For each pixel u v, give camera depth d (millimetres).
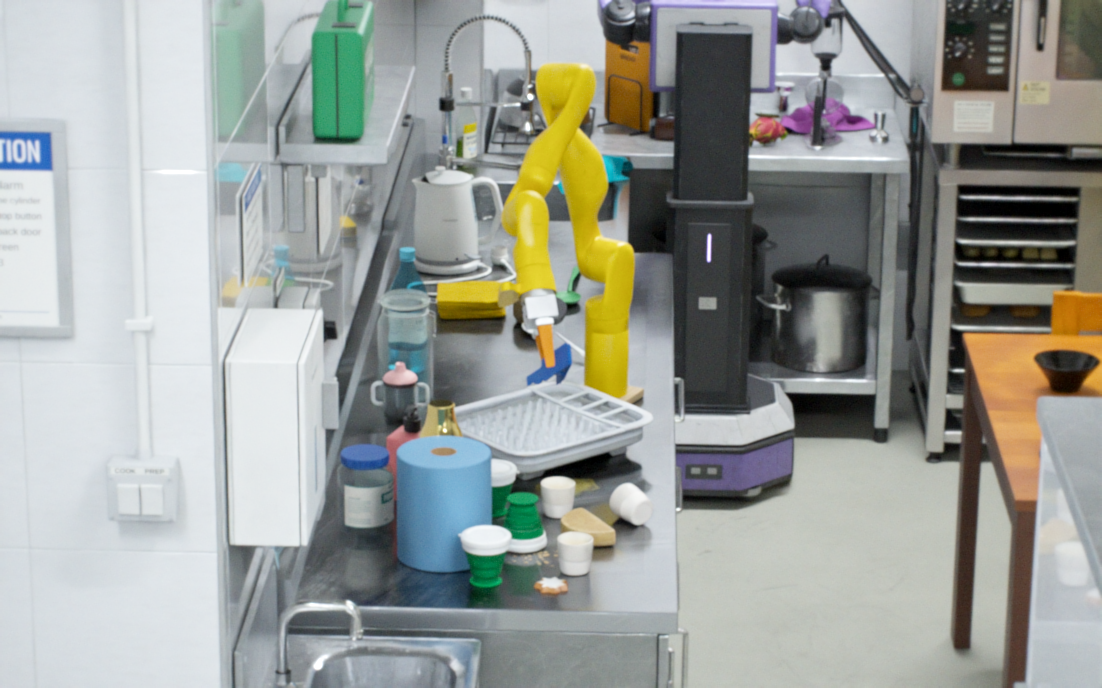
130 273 4495
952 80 8135
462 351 6626
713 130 7932
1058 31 8087
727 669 7168
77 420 4571
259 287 5013
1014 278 8411
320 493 4856
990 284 8339
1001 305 8646
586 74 5961
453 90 8359
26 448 4588
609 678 5294
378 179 7246
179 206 4460
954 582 7297
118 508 4558
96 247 4484
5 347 4538
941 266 8342
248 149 4838
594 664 5287
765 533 8002
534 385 6411
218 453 4578
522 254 5783
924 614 7494
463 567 5422
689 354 8109
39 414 4570
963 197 8265
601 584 5373
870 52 8805
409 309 6220
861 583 7681
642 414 6011
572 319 6855
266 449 4627
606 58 8688
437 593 5327
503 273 7194
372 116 5401
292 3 5405
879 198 8991
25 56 4397
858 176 9043
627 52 8613
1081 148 8191
